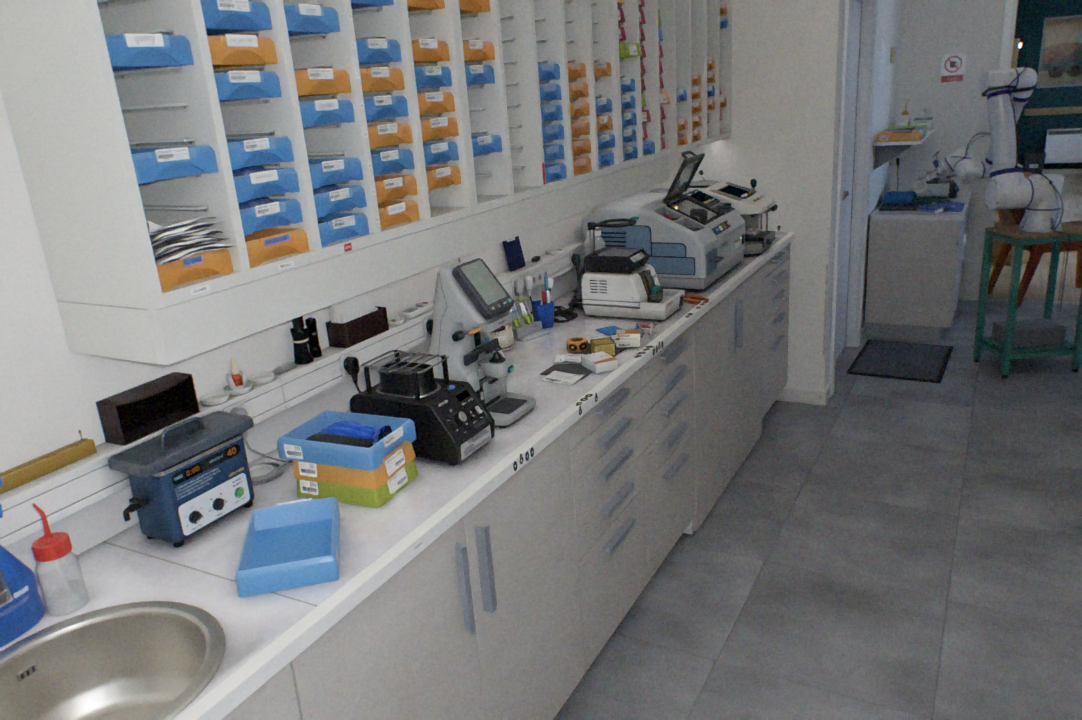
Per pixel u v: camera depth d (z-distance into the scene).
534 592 2.076
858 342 5.287
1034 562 2.952
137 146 1.601
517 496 1.955
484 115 2.359
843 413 4.314
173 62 1.440
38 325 1.524
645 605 2.864
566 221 3.323
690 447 3.093
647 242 3.240
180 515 1.604
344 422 1.831
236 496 1.714
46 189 1.457
